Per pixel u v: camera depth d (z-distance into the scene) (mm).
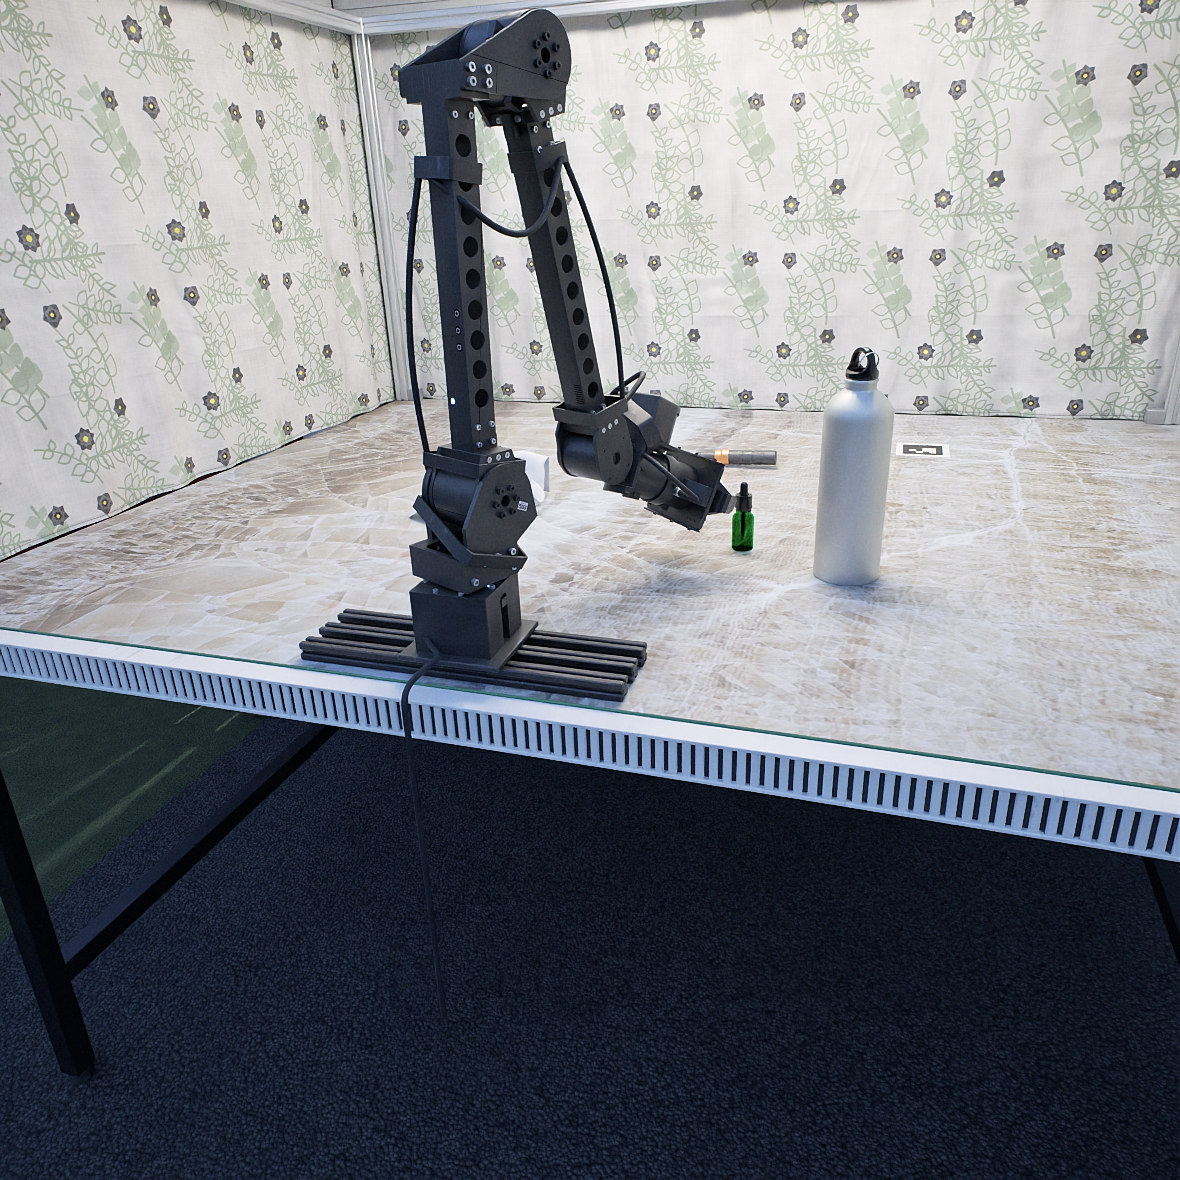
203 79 1591
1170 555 1171
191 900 1844
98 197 1416
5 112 1263
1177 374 1727
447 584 905
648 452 1078
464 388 865
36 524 1359
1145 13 1578
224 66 1630
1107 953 1642
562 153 873
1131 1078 1420
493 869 1891
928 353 1879
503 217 2043
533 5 1826
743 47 1776
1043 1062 1447
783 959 1647
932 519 1327
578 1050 1489
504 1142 1353
